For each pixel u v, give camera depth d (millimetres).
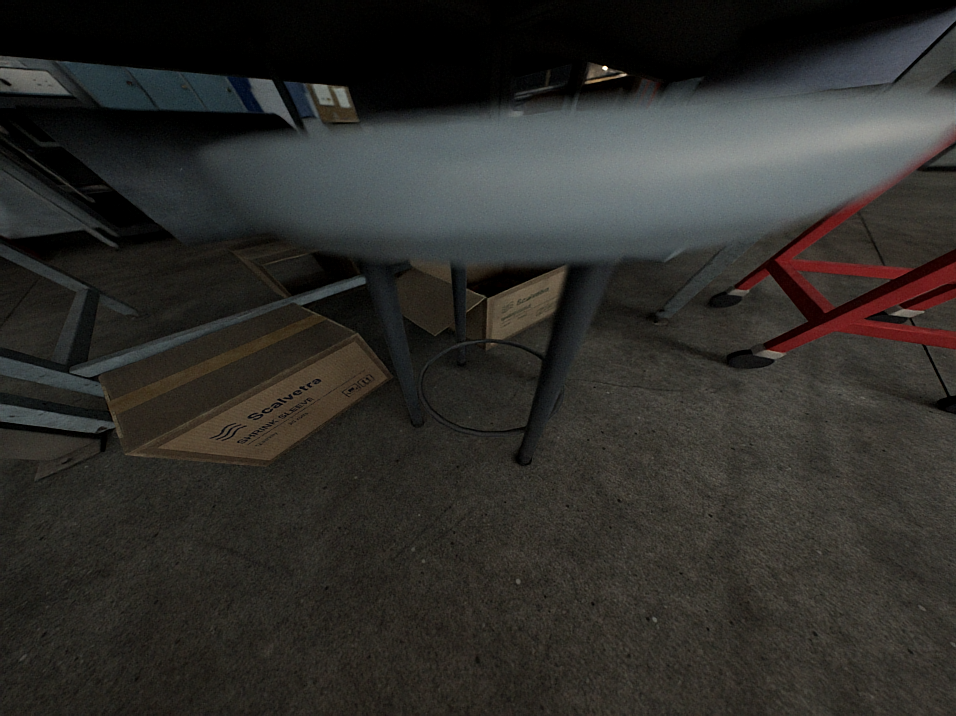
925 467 376
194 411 299
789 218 51
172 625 285
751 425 444
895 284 338
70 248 1830
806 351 586
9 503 403
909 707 222
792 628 261
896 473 371
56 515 385
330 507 374
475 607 284
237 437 349
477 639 266
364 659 259
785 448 409
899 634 254
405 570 313
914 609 267
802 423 442
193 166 545
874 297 355
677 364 574
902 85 288
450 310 479
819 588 282
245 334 432
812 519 333
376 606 289
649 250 56
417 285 562
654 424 456
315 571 316
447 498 376
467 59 787
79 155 455
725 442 422
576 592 290
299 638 272
